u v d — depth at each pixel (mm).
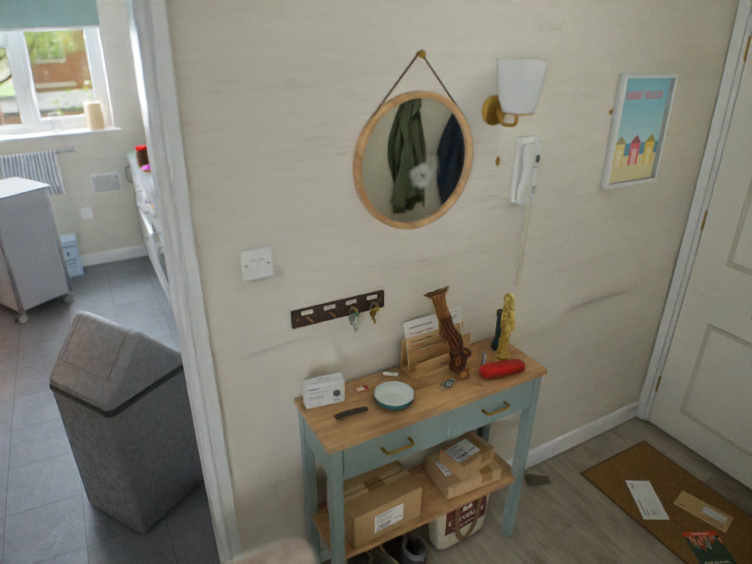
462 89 1526
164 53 1115
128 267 4474
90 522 2147
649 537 2112
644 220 2194
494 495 2320
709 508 2235
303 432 1665
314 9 1244
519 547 2079
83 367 1903
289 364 1604
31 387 2959
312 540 1881
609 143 1895
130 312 3769
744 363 2252
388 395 1644
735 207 2161
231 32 1178
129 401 1889
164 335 3495
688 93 2025
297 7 1224
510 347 1910
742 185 2118
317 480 1851
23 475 2364
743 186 2115
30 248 3527
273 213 1395
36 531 2094
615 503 2273
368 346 1727
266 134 1306
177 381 2094
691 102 2055
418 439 1616
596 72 1750
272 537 1854
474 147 1626
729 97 2079
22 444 2544
